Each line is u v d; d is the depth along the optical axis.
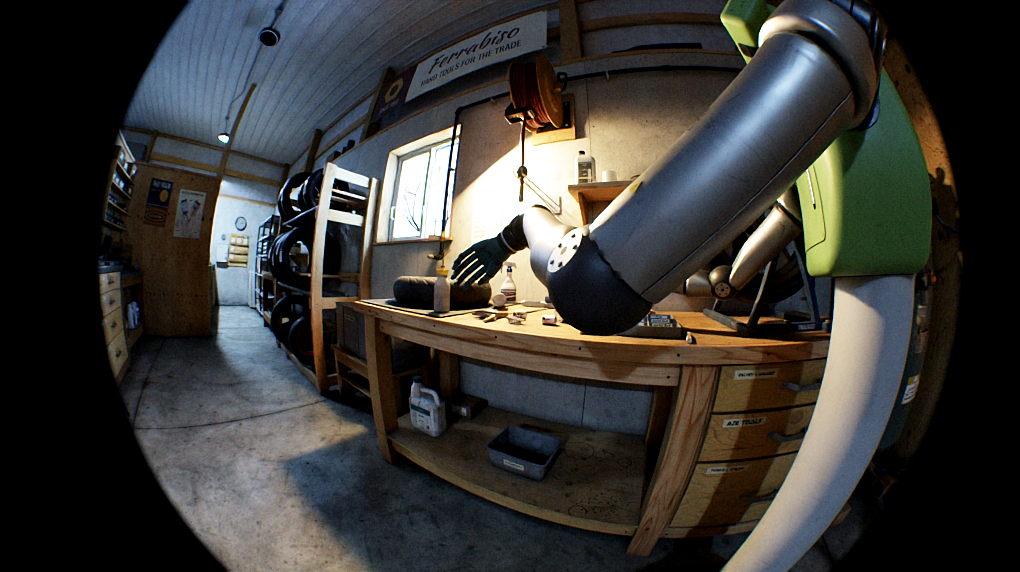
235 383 0.995
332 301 1.644
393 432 0.976
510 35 1.559
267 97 2.013
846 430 0.094
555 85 1.117
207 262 1.491
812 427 0.160
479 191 1.538
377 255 1.939
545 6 1.651
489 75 1.820
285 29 1.106
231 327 2.033
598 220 0.177
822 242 0.167
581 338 0.587
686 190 0.128
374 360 0.967
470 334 0.699
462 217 1.577
